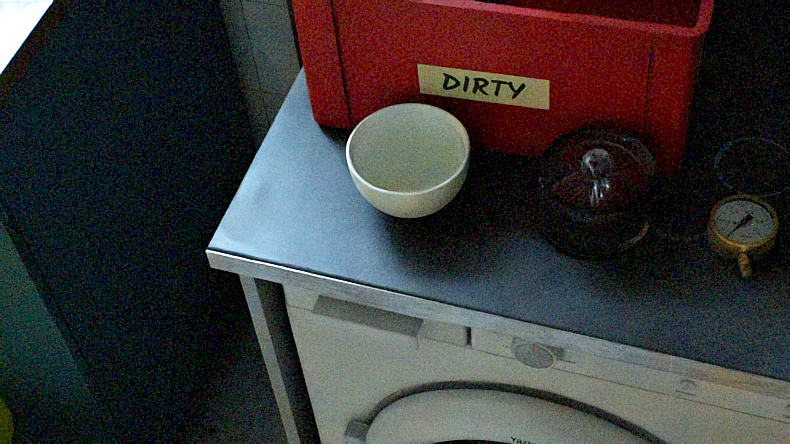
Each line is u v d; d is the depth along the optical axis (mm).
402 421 1450
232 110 2070
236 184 2151
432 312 1191
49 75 1519
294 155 1305
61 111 1562
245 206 1266
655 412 1328
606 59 1141
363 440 1541
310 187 1275
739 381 1116
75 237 1660
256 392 2185
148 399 1986
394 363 1426
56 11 1505
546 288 1175
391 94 1256
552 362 1271
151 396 1994
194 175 1979
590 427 1351
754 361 1108
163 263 1936
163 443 2078
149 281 1902
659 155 1220
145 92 1765
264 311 1383
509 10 1123
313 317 1344
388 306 1208
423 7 1151
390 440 1479
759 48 1350
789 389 1101
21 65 1458
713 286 1162
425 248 1215
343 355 1450
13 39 1452
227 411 2165
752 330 1129
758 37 1360
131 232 1812
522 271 1189
